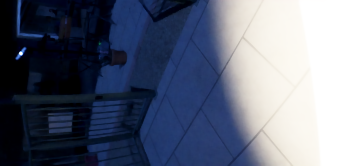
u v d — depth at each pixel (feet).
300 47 2.909
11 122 12.937
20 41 16.098
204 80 4.362
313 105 2.616
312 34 0.165
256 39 3.519
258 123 3.211
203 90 4.342
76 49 20.360
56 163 12.637
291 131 2.771
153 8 6.759
